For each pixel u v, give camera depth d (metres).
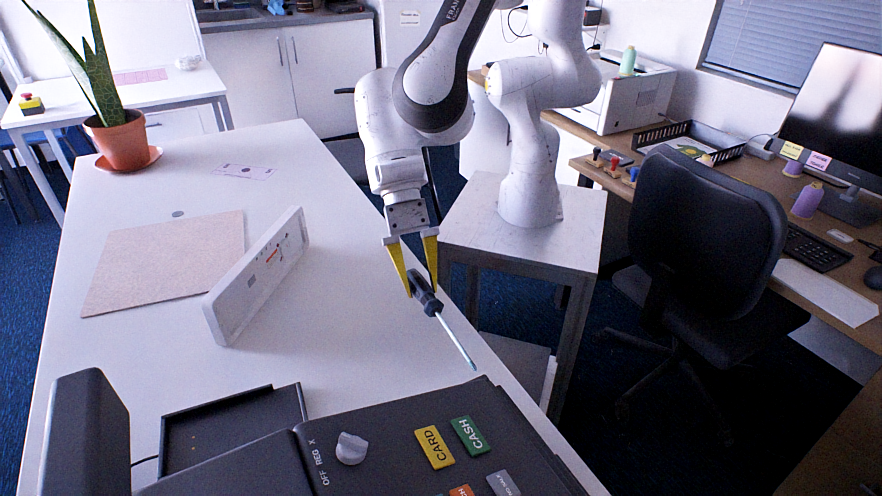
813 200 1.386
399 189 0.693
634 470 1.548
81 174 1.142
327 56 3.125
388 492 0.379
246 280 0.738
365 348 0.710
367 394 0.644
